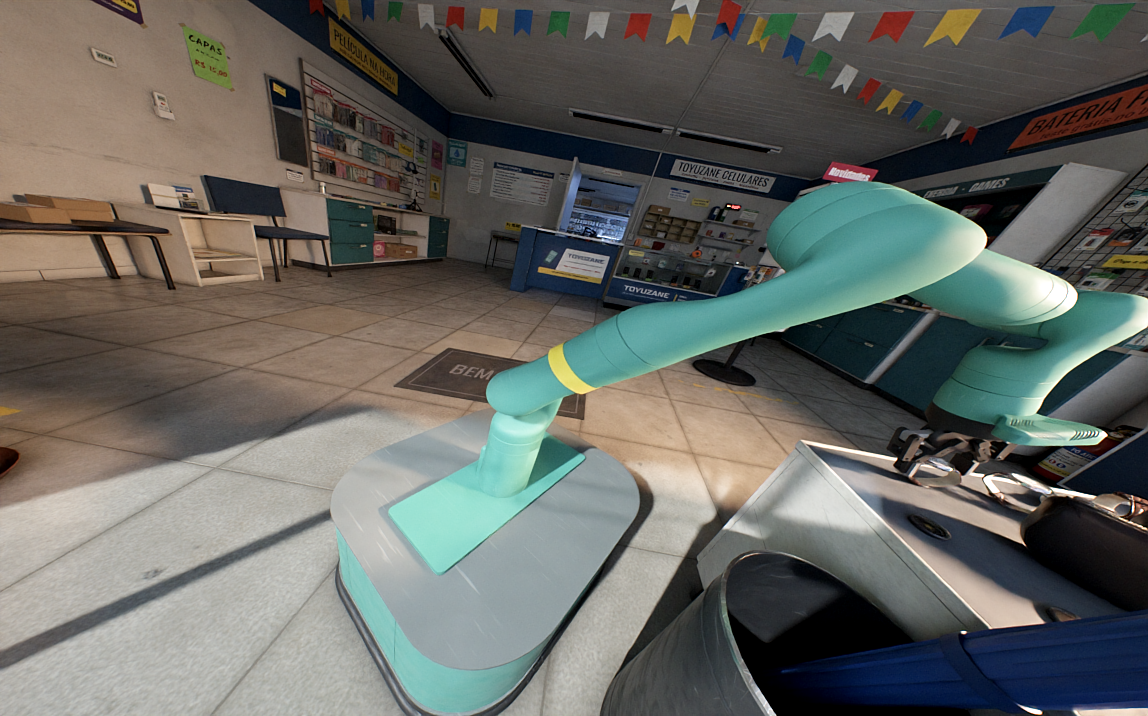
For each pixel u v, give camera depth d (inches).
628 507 22.80
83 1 57.62
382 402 44.62
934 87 82.94
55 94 57.91
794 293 8.51
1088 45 62.74
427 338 70.22
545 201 191.05
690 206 185.27
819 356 110.24
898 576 13.28
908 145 116.12
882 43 71.84
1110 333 11.06
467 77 128.63
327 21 98.67
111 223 61.23
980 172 91.65
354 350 58.32
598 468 26.19
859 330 98.03
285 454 32.97
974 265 9.97
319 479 30.84
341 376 49.14
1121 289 60.61
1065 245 69.39
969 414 14.60
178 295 68.02
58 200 55.92
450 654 13.40
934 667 10.07
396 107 136.57
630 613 24.45
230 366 46.32
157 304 61.88
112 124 65.19
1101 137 69.90
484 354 67.06
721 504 37.48
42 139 58.10
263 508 27.12
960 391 14.79
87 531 23.13
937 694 9.91
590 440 44.92
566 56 100.54
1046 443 12.58
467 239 206.23
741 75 93.33
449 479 21.91
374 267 135.64
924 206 7.14
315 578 22.90
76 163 62.49
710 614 12.51
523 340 80.49
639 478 39.22
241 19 79.17
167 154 74.25
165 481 27.83
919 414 78.79
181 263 72.85
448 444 25.69
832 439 58.83
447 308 95.89
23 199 58.19
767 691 14.02
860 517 15.49
